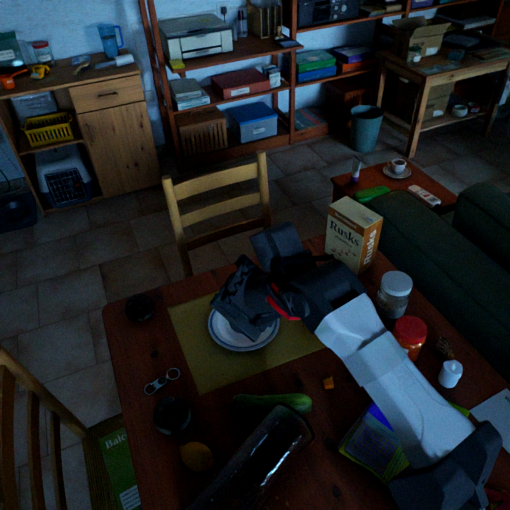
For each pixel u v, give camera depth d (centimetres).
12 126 253.4
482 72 284.4
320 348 102.8
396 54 294.3
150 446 87.6
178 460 85.2
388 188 177.6
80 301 219.5
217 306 64.1
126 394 96.4
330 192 279.8
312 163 307.1
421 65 277.3
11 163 288.1
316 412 91.2
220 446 86.9
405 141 324.0
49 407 106.9
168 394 95.9
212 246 246.1
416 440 43.9
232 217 265.1
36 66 235.8
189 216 149.2
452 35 311.7
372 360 46.6
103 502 107.6
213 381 97.5
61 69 247.0
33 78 238.3
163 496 80.5
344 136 334.1
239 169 148.0
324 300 49.7
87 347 198.2
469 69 272.6
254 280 64.7
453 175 287.7
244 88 286.2
